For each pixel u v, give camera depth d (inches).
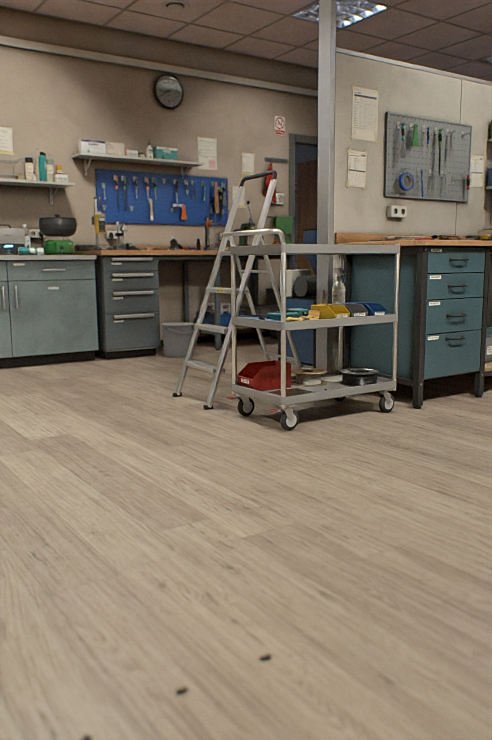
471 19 224.50
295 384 138.93
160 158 239.80
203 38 241.16
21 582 66.43
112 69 231.95
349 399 153.08
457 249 142.95
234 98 260.15
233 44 248.04
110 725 45.75
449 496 89.56
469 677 50.66
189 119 250.67
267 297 275.82
